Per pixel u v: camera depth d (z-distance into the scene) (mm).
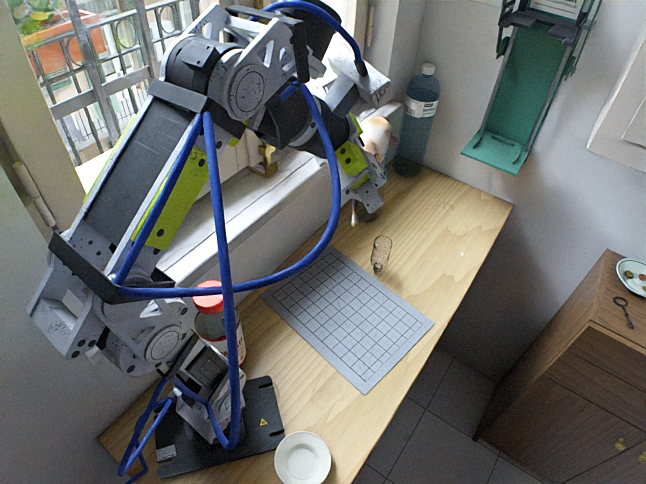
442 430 1446
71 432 584
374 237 989
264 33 294
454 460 1371
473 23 894
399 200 1090
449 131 1096
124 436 644
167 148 295
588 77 811
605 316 838
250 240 772
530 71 876
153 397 394
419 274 911
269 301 844
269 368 742
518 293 1268
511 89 925
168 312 350
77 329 282
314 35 362
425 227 1019
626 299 872
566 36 691
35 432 520
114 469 728
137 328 325
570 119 884
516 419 1165
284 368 743
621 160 703
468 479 1326
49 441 551
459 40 936
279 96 355
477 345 1533
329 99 433
